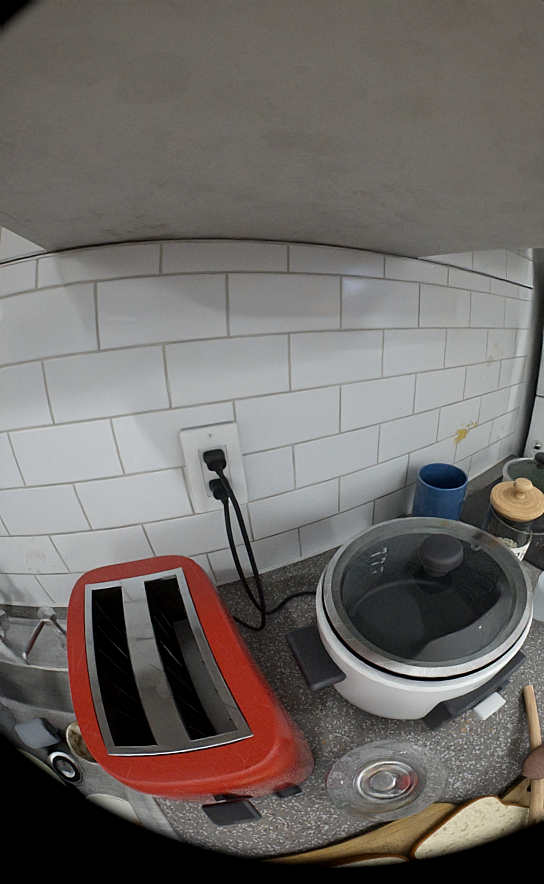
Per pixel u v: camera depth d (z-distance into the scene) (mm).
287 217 241
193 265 289
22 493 211
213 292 308
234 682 119
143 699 84
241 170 139
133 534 302
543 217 176
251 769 55
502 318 616
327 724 173
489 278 562
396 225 265
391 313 442
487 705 138
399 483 537
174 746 56
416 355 487
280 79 65
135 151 93
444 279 489
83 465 259
